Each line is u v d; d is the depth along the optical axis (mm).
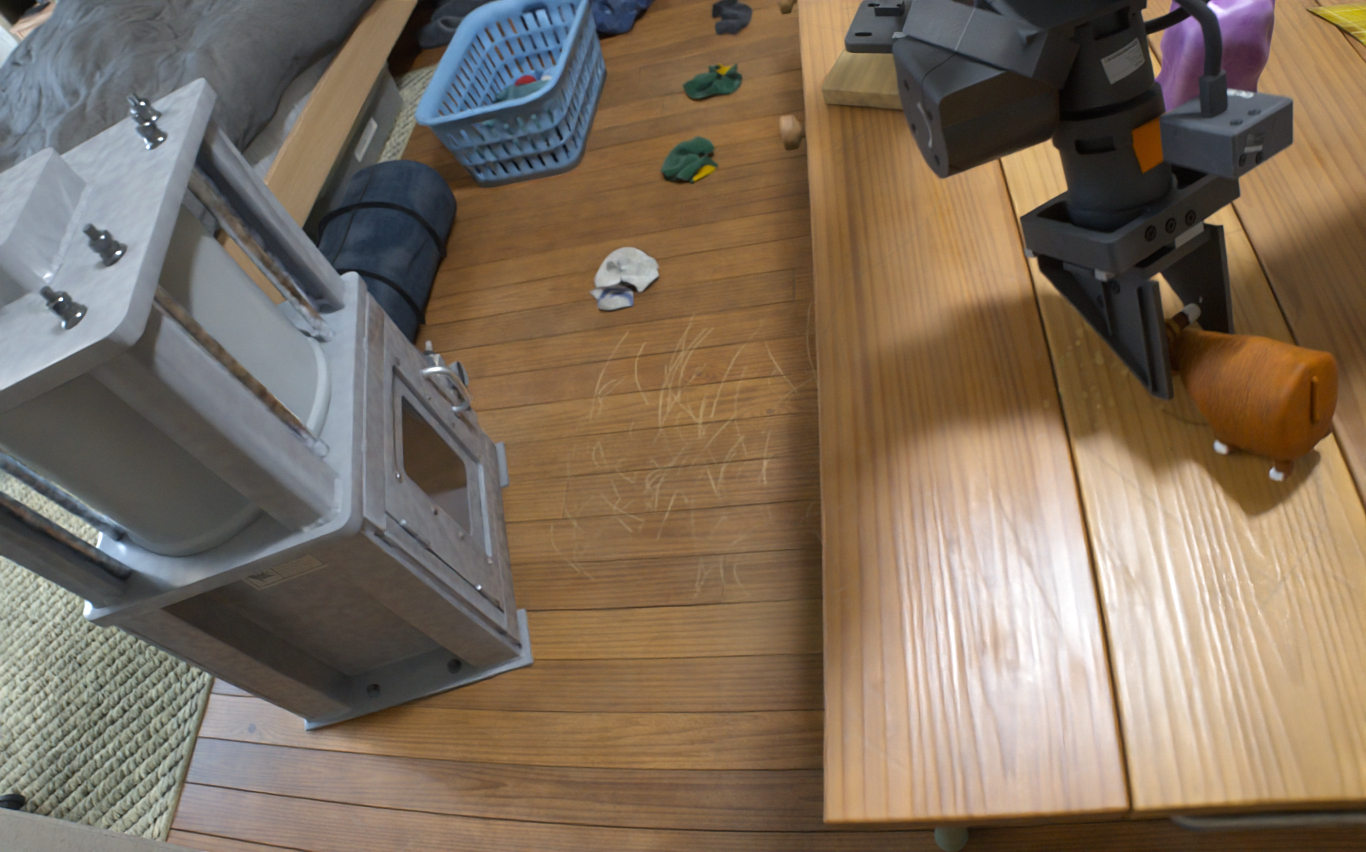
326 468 950
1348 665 352
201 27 1772
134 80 1628
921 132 416
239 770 1338
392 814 1219
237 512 957
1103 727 375
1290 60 579
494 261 1904
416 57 2660
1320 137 530
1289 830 867
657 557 1350
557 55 2243
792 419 1423
